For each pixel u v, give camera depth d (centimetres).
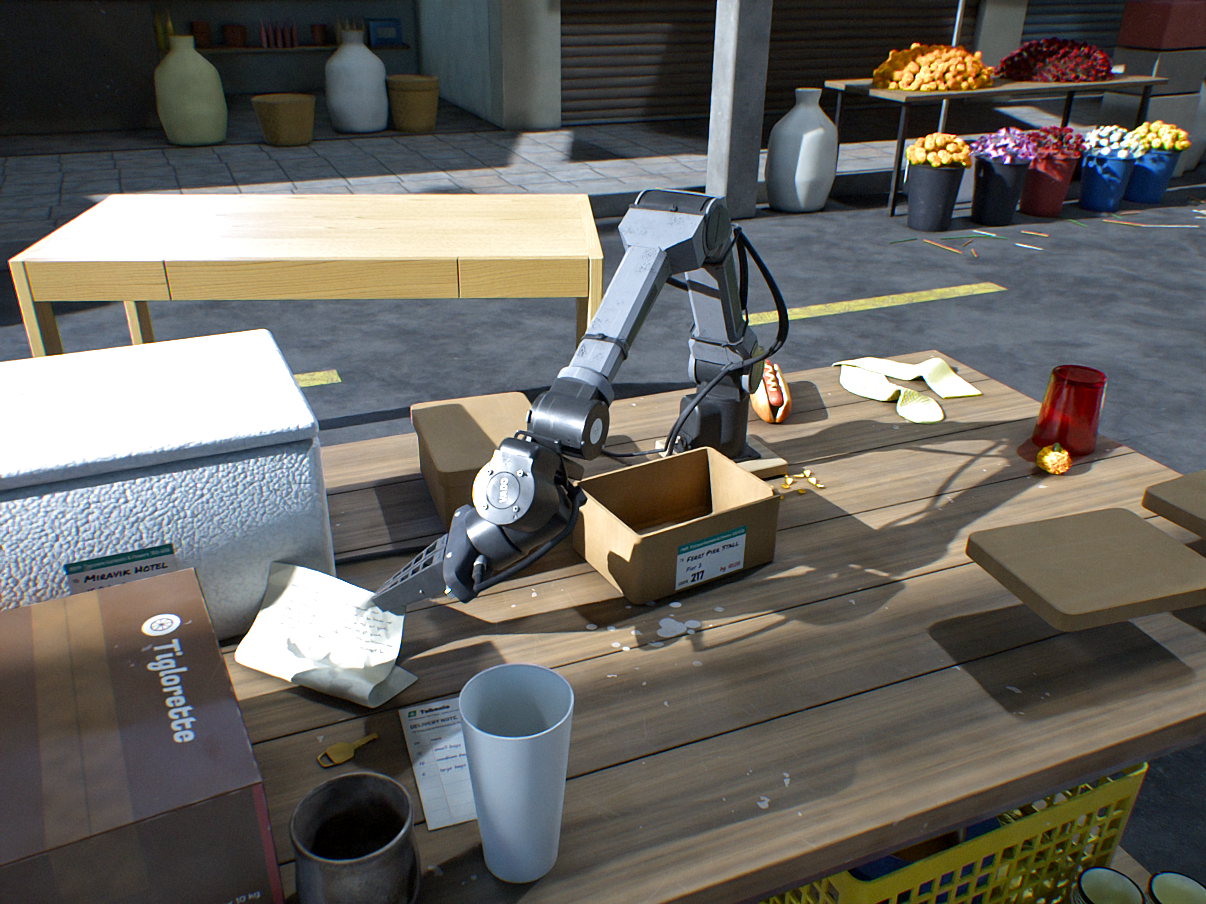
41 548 90.0
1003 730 91.5
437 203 278.1
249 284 230.2
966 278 482.3
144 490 91.7
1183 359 391.3
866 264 501.3
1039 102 920.8
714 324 121.7
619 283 98.8
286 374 105.5
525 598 108.8
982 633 104.3
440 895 75.1
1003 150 561.9
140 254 230.4
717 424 130.8
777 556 116.8
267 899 68.9
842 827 81.3
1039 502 128.9
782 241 537.7
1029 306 446.2
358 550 116.9
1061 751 89.3
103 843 61.2
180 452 91.6
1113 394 360.2
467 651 100.6
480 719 75.3
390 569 113.5
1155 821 185.3
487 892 75.3
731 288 118.0
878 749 89.2
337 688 93.2
